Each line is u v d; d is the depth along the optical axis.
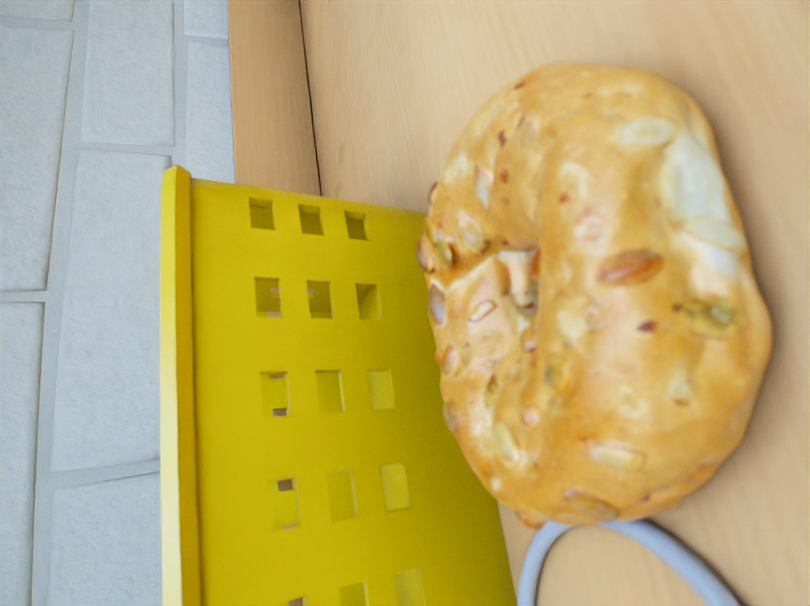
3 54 0.369
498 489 0.101
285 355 0.149
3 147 0.344
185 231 0.149
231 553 0.125
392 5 0.230
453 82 0.176
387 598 0.135
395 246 0.177
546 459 0.087
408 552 0.141
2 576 0.262
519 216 0.100
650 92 0.078
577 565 0.122
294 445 0.140
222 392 0.138
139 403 0.312
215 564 0.123
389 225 0.181
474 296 0.123
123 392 0.311
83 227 0.340
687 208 0.075
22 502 0.276
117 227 0.347
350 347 0.157
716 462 0.077
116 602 0.273
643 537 0.097
